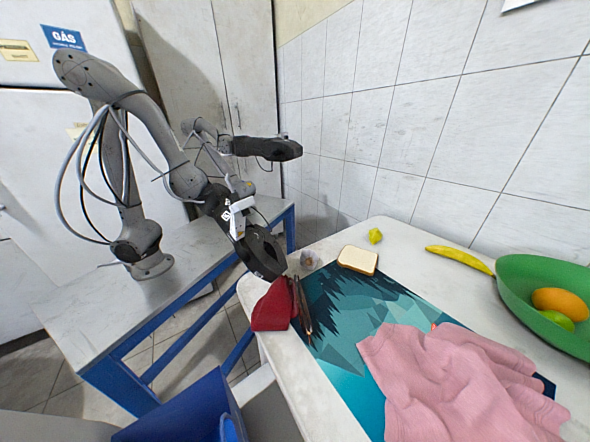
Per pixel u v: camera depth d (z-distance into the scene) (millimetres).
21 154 608
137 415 426
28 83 564
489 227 558
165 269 511
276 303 404
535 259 428
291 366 319
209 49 980
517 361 298
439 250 556
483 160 529
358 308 414
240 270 1499
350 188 978
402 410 249
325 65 891
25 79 557
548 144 431
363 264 522
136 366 921
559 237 455
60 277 791
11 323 900
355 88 795
